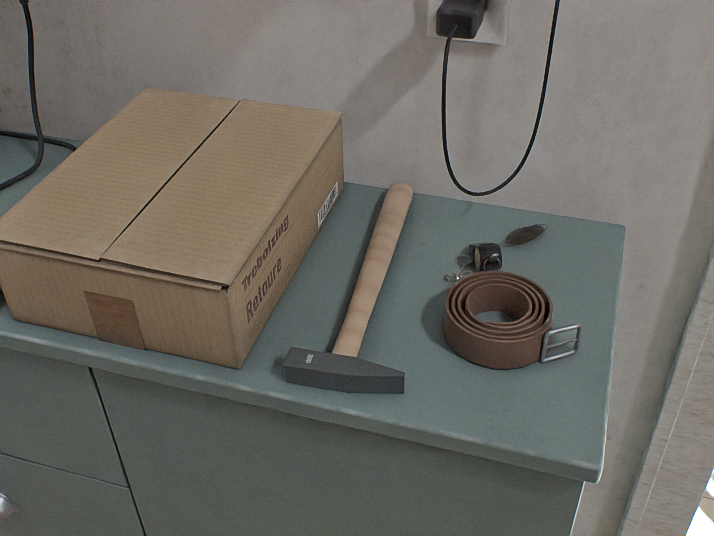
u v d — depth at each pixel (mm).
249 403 709
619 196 875
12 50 1002
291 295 790
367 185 939
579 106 826
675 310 945
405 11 819
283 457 765
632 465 1127
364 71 874
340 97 903
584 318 757
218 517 870
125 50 951
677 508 1130
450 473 704
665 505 1133
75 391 802
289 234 774
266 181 765
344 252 841
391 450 709
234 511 853
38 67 1006
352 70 878
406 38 836
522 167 889
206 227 710
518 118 854
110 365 736
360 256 835
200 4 884
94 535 987
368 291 762
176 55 934
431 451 693
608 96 810
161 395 762
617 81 798
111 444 844
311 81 902
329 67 884
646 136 824
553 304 773
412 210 897
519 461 648
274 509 826
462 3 747
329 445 731
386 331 748
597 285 793
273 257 743
